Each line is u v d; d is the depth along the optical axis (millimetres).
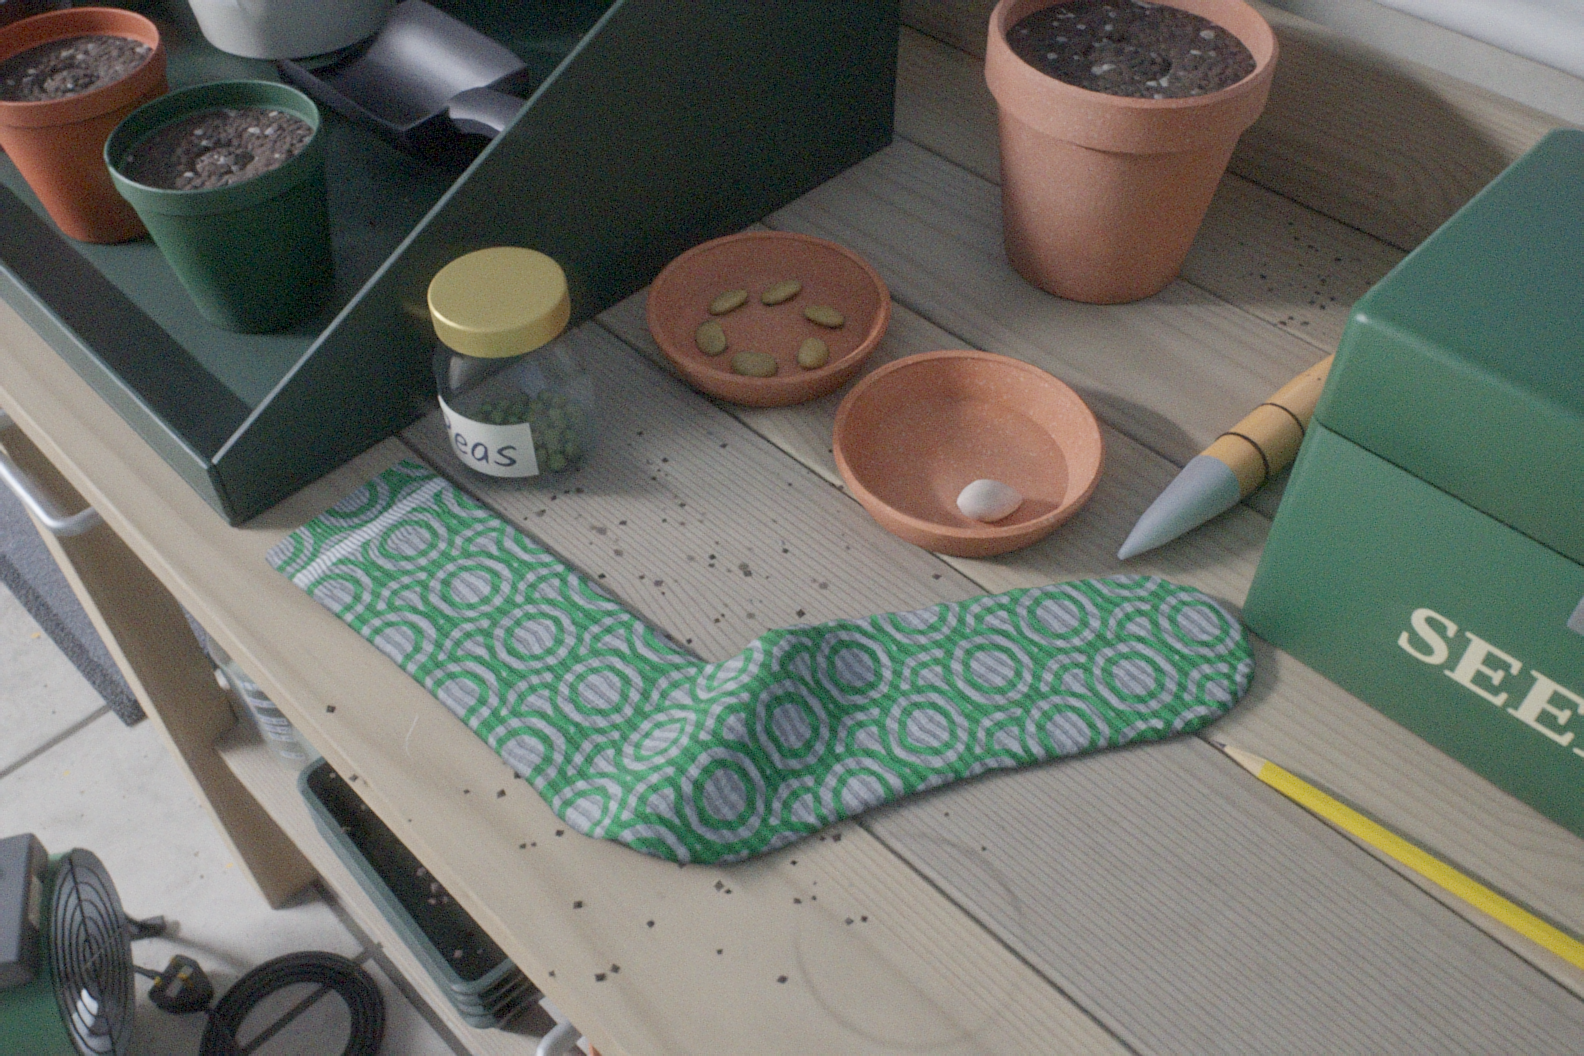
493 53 734
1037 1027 418
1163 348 633
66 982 1213
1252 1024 418
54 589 1657
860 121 718
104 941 1213
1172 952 434
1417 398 412
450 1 851
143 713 1535
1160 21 630
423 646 511
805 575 540
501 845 460
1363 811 468
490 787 476
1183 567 543
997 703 492
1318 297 658
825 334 632
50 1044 1096
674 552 549
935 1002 423
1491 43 635
